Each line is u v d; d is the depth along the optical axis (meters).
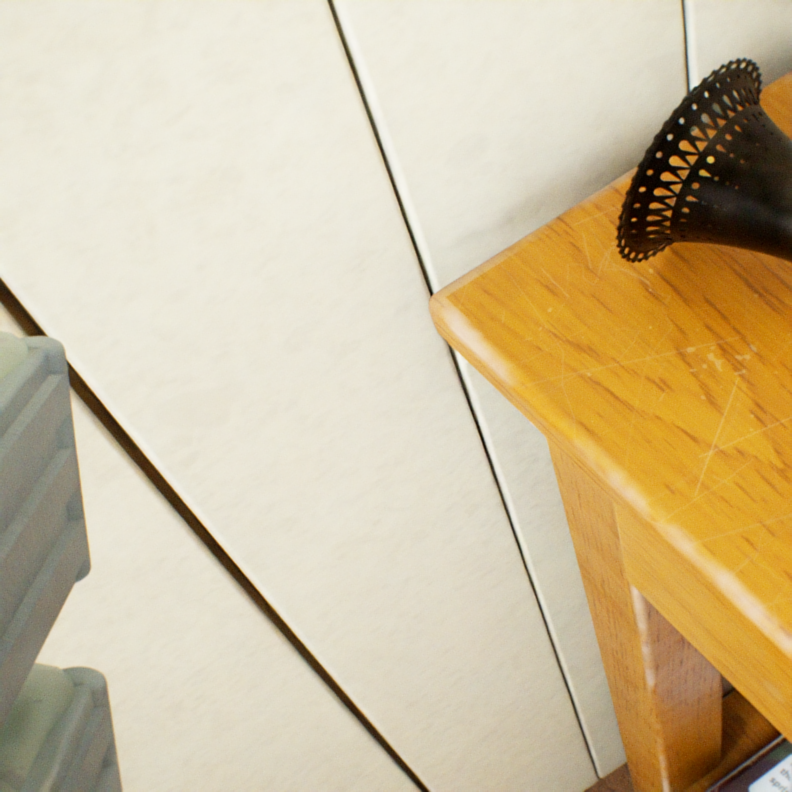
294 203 0.409
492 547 0.664
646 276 0.420
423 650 0.711
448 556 0.645
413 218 0.446
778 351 0.403
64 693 0.114
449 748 0.851
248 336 0.443
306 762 0.738
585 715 0.960
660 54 0.453
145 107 0.350
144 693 0.580
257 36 0.353
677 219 0.386
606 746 1.055
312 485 0.531
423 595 0.661
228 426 0.473
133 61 0.337
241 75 0.360
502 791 0.989
